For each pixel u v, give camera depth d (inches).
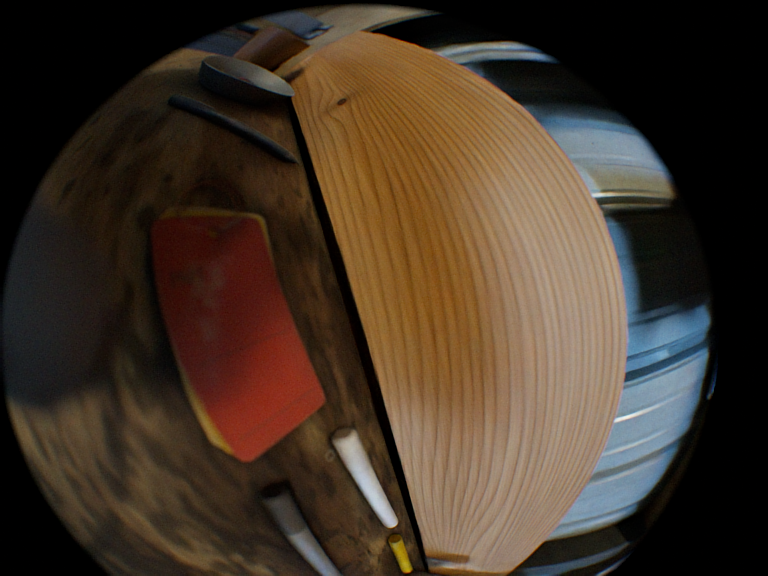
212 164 2.65
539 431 3.51
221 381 2.68
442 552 6.39
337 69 2.76
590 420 2.58
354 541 3.94
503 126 1.98
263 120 3.72
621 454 3.41
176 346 2.19
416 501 6.34
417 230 4.26
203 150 2.34
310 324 4.69
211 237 2.75
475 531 4.96
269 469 3.03
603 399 2.35
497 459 4.27
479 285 3.86
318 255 5.31
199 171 2.43
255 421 2.98
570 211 2.10
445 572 6.89
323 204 7.25
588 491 4.59
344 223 5.24
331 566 2.52
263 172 3.91
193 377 2.33
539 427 3.51
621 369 1.98
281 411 3.44
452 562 6.18
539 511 3.30
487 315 3.91
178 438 1.97
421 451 5.66
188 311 2.40
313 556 2.38
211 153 2.54
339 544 3.51
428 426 5.34
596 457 2.27
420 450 5.67
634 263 2.84
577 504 4.92
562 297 2.83
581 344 2.71
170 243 2.12
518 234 3.05
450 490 5.34
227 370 2.80
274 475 3.06
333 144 4.57
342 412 4.98
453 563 6.15
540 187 2.31
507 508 4.10
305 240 4.98
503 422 4.08
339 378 5.14
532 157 2.05
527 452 3.72
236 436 2.63
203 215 2.62
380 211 4.59
